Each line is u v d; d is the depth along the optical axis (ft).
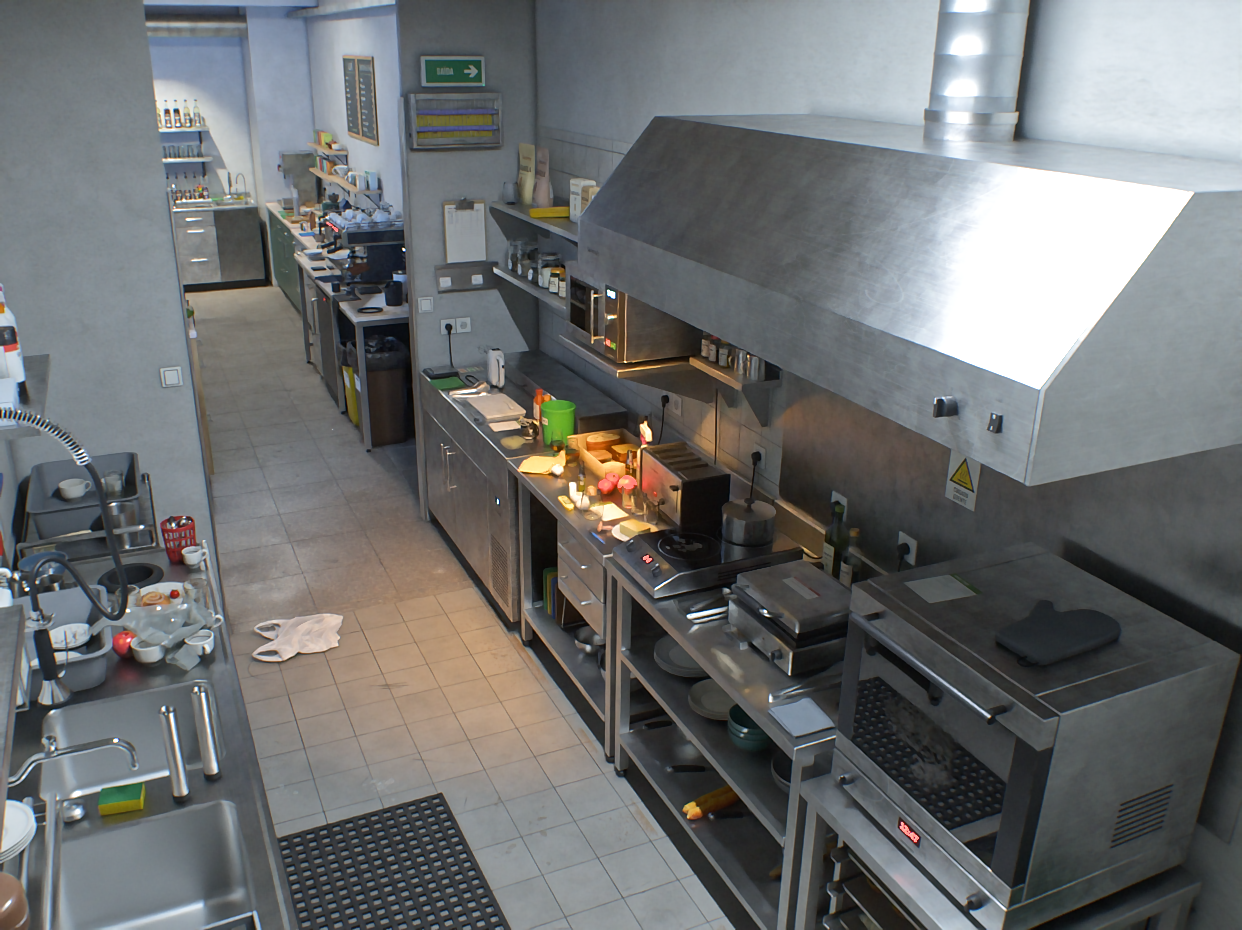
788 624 9.682
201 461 14.967
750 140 8.819
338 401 25.834
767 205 8.105
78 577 7.586
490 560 16.394
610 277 9.959
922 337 6.164
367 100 29.394
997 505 9.432
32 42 12.450
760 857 10.813
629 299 12.802
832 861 10.766
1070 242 5.728
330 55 33.339
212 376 28.353
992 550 9.569
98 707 9.421
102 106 12.982
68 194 13.152
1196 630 7.729
